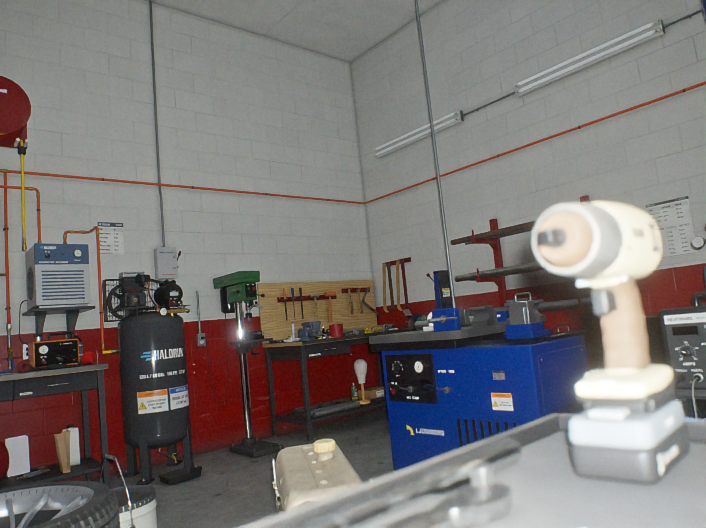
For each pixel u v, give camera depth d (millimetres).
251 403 5070
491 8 5033
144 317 4029
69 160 4335
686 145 3773
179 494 3485
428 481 447
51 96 4314
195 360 4778
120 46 4755
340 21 5692
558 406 2594
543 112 4634
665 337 1965
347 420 5617
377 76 6249
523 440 604
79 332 4194
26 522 1737
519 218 4825
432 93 5605
